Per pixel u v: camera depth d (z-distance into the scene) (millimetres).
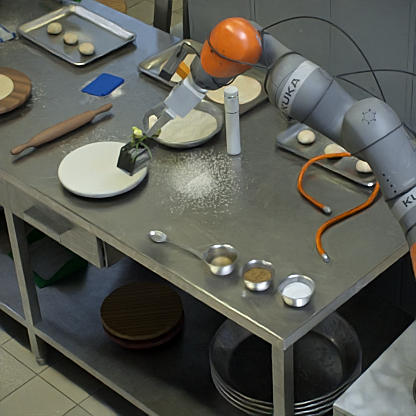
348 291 3002
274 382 3003
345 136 2793
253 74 3792
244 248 3138
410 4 3288
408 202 2713
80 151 3464
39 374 3973
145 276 4040
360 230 3171
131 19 4131
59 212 3355
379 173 2736
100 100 3736
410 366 3007
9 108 3678
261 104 3670
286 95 2833
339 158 3423
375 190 3267
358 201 3268
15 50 4008
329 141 3492
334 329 3657
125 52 3958
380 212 3226
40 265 4100
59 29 4063
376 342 3737
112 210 3295
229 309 2968
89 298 3968
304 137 3472
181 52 3023
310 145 3481
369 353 3701
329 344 3653
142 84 3796
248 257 3109
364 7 3415
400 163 2714
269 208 3265
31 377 3964
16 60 3956
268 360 3614
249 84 3753
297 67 2834
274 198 3298
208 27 3954
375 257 3082
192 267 3090
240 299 2985
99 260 3352
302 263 3079
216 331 3620
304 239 3154
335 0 3483
